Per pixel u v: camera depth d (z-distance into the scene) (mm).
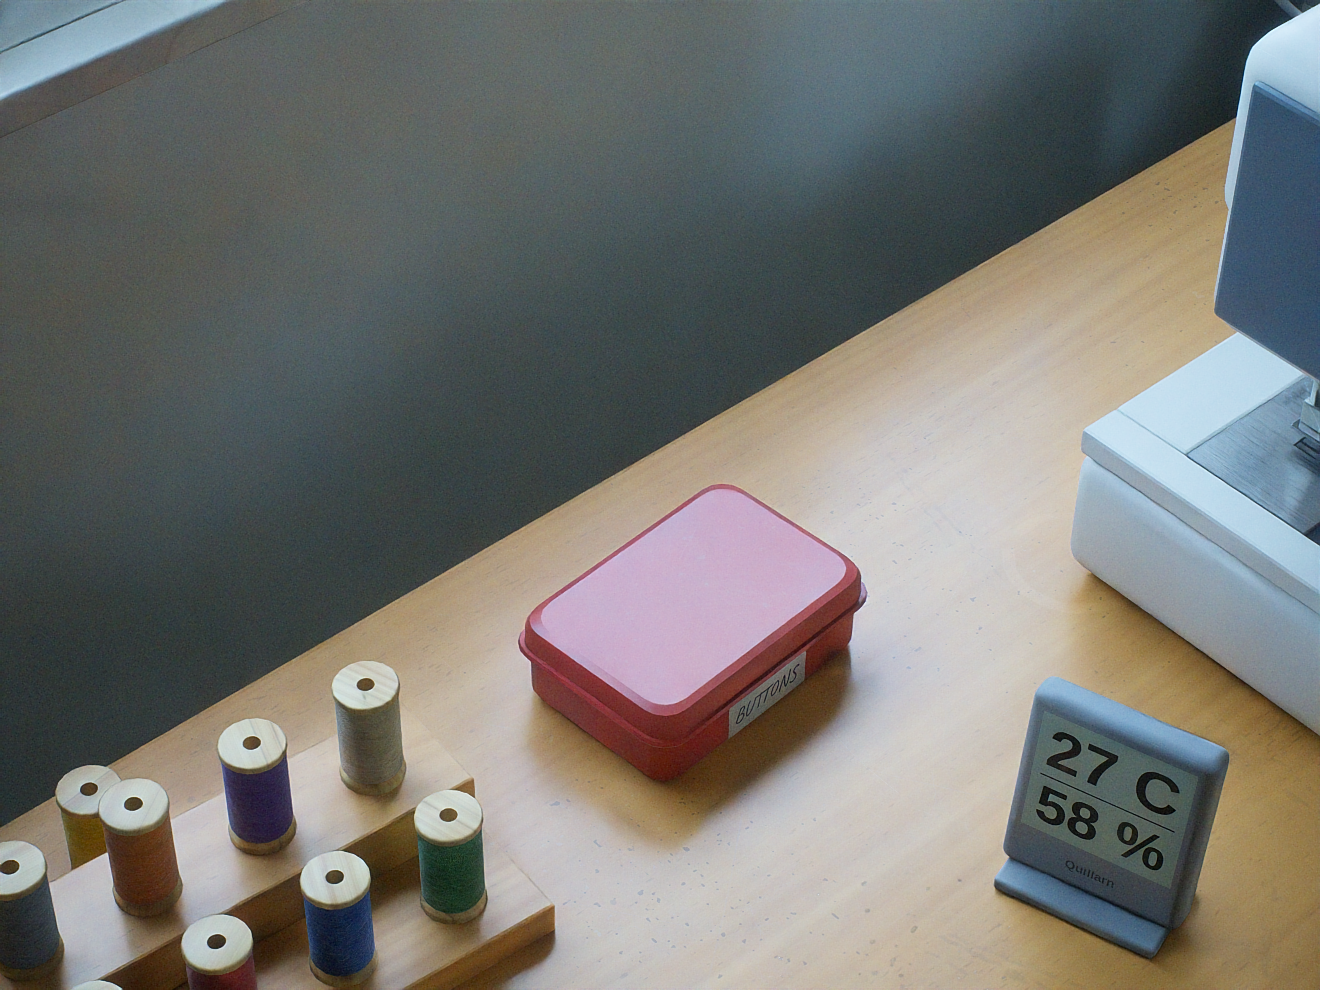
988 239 1806
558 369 1583
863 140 1662
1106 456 1273
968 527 1357
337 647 1297
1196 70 1867
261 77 1322
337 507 1518
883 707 1273
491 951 1160
